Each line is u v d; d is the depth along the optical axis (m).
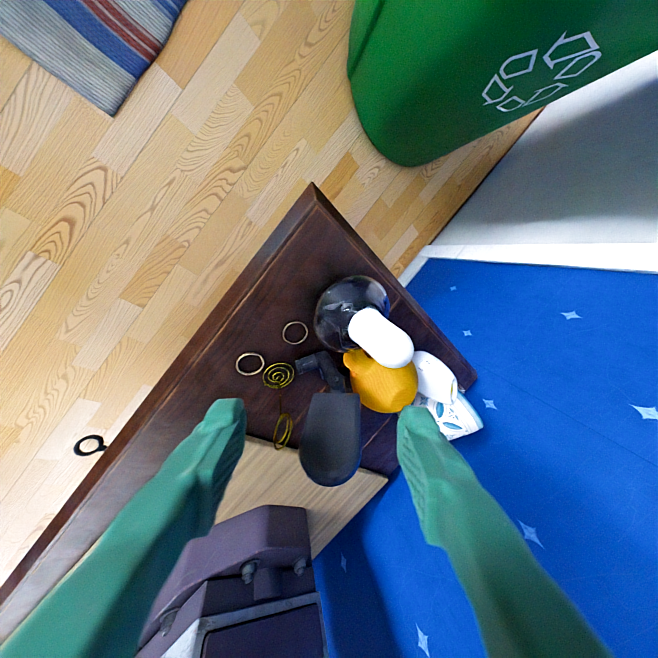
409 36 0.348
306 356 0.212
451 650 0.264
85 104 0.398
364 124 0.566
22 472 0.598
